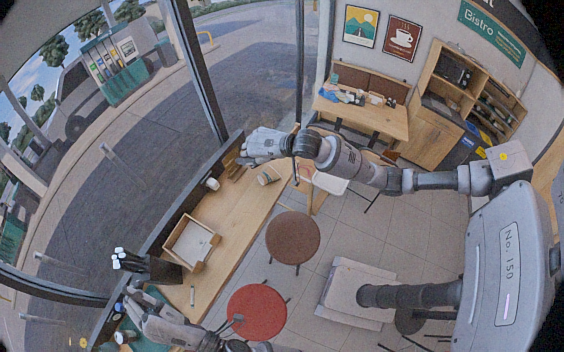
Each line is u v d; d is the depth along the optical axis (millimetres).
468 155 1317
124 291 307
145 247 634
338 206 1883
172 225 728
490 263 202
